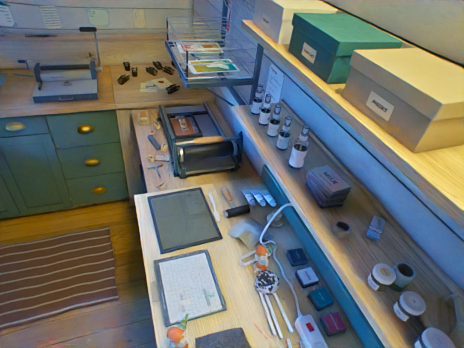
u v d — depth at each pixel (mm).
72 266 2069
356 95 607
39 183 2141
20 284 1942
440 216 687
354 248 736
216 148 1509
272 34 883
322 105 1031
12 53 2104
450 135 510
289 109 1205
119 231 2326
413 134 502
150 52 2383
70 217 2381
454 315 614
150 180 1498
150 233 1213
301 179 910
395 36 737
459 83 509
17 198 2151
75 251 2156
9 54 2103
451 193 439
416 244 747
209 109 1918
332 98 637
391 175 801
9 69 2141
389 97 535
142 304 1928
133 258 2165
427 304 627
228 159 1595
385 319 610
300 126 1137
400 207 788
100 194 2356
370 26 739
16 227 2265
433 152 516
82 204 2447
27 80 2050
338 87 678
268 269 1141
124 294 1965
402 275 631
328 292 1095
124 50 2315
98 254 2154
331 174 842
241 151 1557
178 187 1480
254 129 1093
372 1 781
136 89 2096
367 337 945
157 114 1960
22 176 2067
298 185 888
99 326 1805
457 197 434
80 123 1960
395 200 800
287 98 1237
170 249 1156
